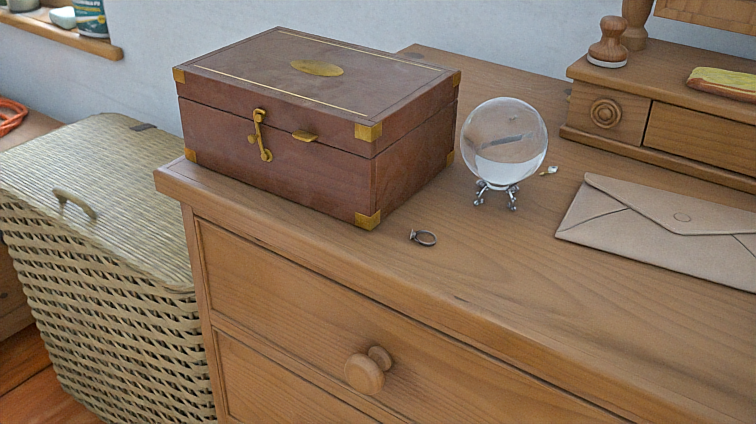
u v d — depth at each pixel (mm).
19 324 1702
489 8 964
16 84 1911
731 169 677
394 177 610
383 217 616
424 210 639
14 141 1604
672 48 783
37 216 1204
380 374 605
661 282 553
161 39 1431
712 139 676
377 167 578
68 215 1142
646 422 485
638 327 507
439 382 604
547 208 645
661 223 591
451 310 530
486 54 999
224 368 833
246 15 1252
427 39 1047
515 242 598
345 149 574
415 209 640
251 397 825
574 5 891
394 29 1075
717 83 662
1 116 1702
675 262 563
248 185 671
